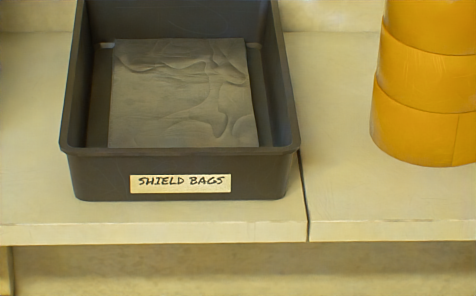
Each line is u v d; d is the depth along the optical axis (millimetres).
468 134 878
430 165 889
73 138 851
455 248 1216
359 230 839
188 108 917
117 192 836
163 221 828
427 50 839
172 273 1216
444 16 821
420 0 823
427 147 881
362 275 1230
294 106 863
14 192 851
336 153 903
